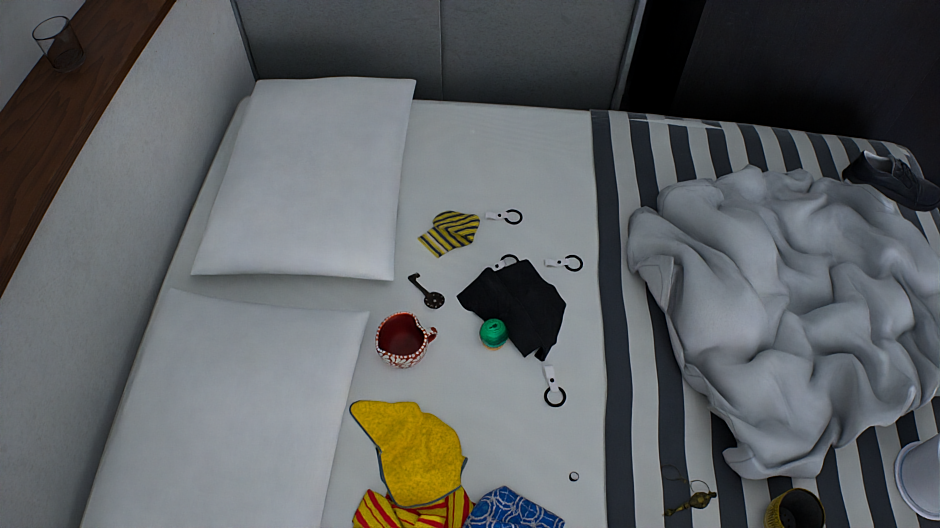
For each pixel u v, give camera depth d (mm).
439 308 1306
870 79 1648
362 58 1780
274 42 1742
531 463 1124
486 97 1913
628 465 1117
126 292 1245
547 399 1188
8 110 1060
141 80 1226
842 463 1111
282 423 1038
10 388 895
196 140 1515
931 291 1192
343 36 1714
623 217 1447
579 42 1706
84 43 1175
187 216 1505
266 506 951
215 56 1567
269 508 950
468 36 1721
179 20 1351
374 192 1344
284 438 1025
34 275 947
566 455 1133
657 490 1091
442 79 1864
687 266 1186
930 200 1456
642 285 1342
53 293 1001
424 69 1802
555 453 1135
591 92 1859
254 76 1844
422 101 1683
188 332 1138
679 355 1197
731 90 1759
